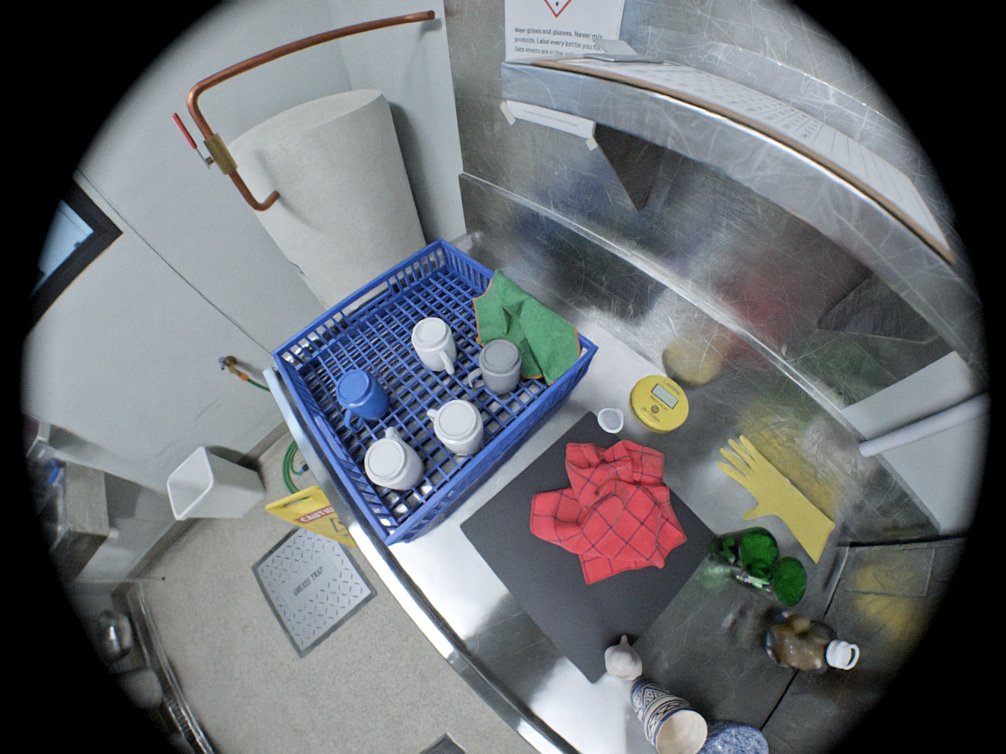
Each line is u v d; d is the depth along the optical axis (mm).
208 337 879
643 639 387
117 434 728
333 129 445
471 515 486
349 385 495
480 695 343
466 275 725
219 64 397
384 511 473
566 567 444
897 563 281
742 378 451
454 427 456
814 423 377
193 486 1107
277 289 994
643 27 217
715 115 125
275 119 476
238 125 546
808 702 256
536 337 591
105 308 529
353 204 589
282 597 1119
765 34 148
